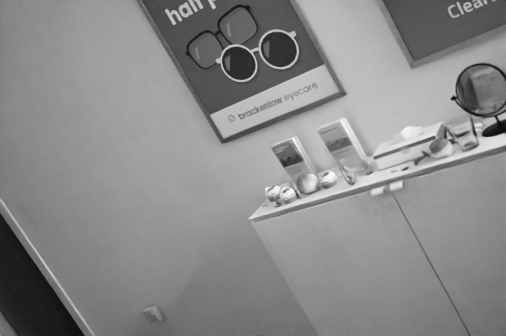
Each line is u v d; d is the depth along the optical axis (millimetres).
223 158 2819
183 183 3003
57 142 3289
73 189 3401
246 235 2965
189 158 2913
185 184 3000
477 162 1943
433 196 2065
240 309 3215
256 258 3002
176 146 2917
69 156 3295
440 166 2028
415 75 2240
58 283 3861
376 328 2432
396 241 2211
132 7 2678
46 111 3221
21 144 3434
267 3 2369
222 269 3144
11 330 4605
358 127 2437
